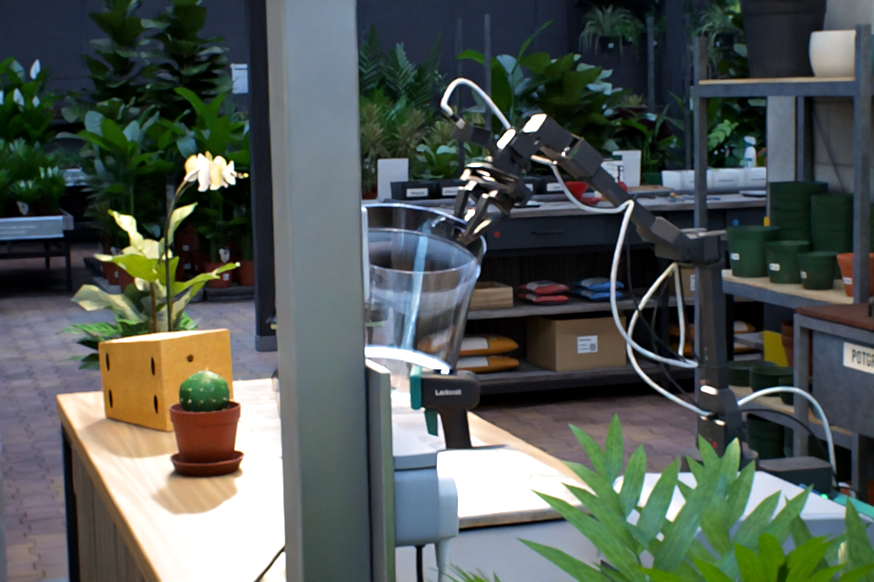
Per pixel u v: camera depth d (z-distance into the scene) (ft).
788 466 9.066
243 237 40.204
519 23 61.692
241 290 39.777
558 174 8.568
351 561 4.447
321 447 4.389
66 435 13.305
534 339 26.568
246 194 40.048
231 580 6.153
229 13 58.433
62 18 56.747
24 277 45.963
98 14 46.600
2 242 56.449
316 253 4.330
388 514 4.343
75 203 57.519
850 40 16.279
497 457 6.523
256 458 8.208
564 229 25.374
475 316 25.149
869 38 14.865
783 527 4.043
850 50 16.283
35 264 49.519
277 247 4.448
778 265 16.770
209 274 11.678
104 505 8.558
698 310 18.183
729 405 8.827
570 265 27.404
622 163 26.827
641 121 35.284
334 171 4.322
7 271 47.671
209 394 7.841
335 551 4.430
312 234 4.322
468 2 61.017
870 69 14.901
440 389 7.088
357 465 4.424
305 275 4.327
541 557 5.783
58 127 57.080
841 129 17.810
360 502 4.437
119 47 47.096
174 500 7.391
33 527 19.090
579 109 33.787
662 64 63.591
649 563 4.961
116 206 40.887
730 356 21.620
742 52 48.771
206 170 10.634
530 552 5.769
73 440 9.137
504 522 5.695
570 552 5.815
